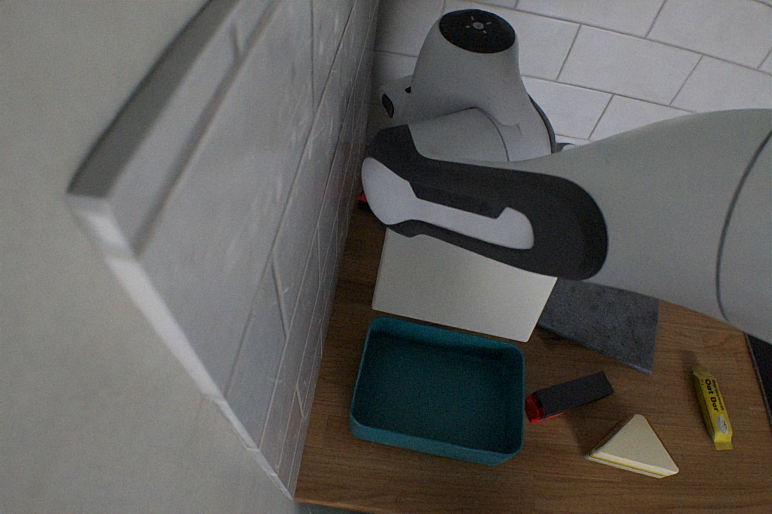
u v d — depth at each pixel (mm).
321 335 536
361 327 619
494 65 370
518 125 380
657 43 616
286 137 206
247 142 151
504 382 590
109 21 80
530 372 607
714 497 526
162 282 104
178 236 109
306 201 287
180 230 110
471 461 524
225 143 131
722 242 179
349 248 695
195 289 125
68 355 84
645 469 520
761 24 562
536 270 256
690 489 531
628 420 538
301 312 340
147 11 92
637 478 536
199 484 178
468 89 392
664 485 532
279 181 206
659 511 513
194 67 101
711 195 181
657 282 216
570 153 243
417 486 509
